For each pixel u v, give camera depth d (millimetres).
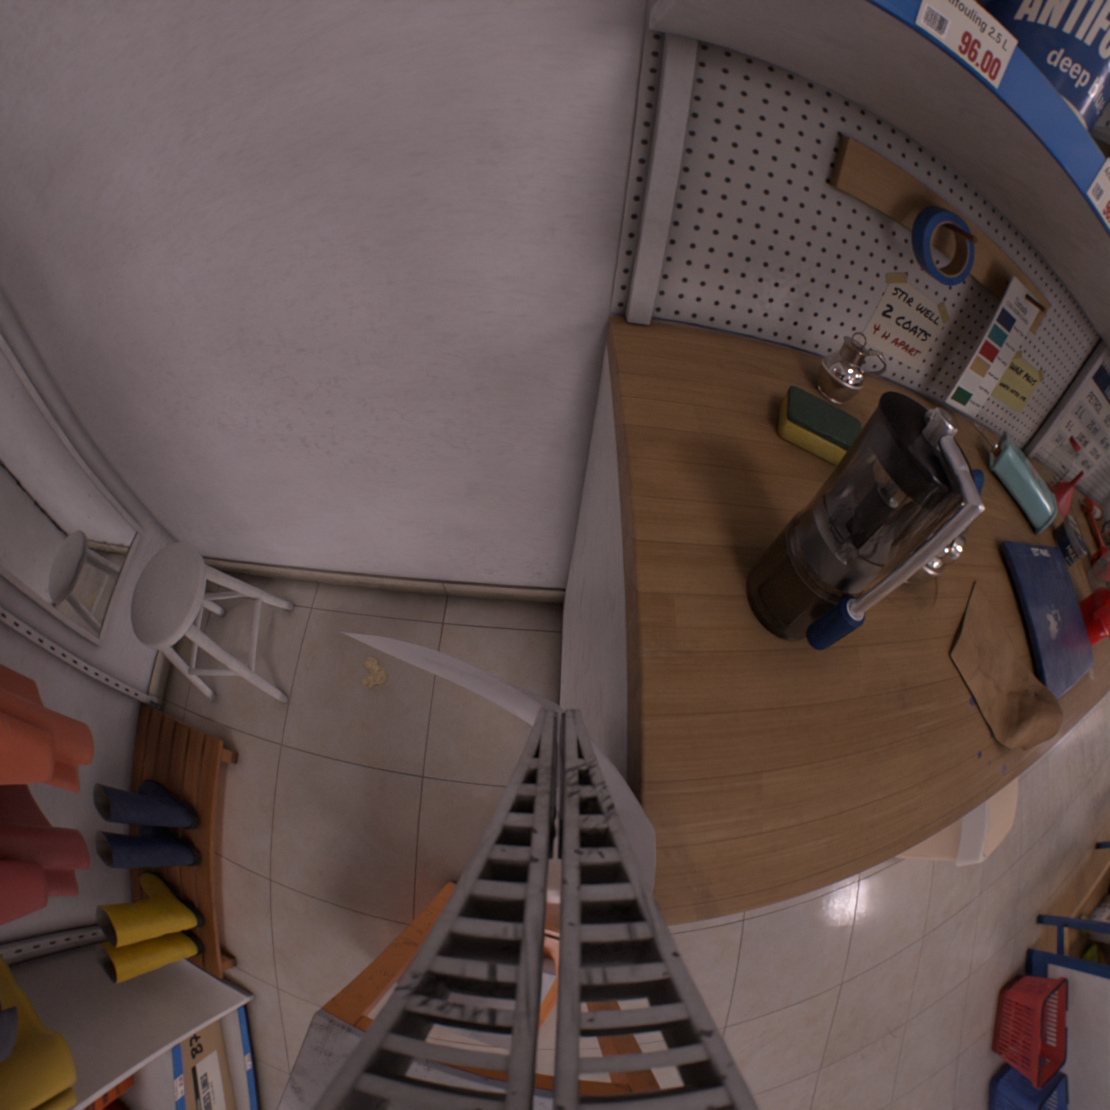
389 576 1186
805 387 439
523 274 455
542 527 936
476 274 454
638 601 281
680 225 375
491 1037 405
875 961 520
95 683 642
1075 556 297
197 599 723
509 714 1074
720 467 350
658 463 348
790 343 490
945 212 190
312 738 986
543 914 51
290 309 471
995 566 311
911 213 242
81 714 549
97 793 406
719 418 387
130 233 253
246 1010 377
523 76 224
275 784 895
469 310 501
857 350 361
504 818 71
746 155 276
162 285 366
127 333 414
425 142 293
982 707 220
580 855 62
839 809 198
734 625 272
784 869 180
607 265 438
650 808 208
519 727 1056
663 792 213
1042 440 426
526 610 1238
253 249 372
